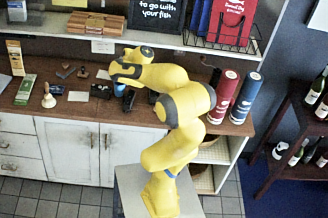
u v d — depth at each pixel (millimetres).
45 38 1909
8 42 1594
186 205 1560
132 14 1694
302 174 2384
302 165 2445
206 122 1819
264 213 2467
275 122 2350
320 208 2555
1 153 2025
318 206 2567
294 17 1791
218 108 1730
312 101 1899
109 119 1732
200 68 2083
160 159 1253
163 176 1394
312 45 1932
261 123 2478
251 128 1837
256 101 2302
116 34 1672
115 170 1641
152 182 1469
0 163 2115
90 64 2016
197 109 1063
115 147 1947
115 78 1343
